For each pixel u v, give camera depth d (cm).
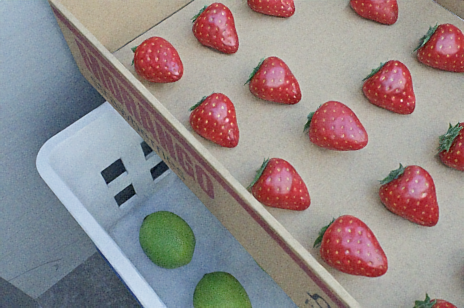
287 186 33.1
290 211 35.1
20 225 53.5
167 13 43.3
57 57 41.0
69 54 41.7
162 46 38.2
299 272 27.3
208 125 36.0
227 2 44.3
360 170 36.5
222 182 28.2
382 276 32.9
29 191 50.5
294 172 33.9
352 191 35.7
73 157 40.6
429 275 32.9
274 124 38.4
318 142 35.6
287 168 33.6
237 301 44.9
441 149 35.6
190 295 49.4
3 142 43.5
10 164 46.0
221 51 41.3
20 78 40.0
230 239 51.9
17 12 35.9
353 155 37.0
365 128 38.1
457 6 42.3
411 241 34.0
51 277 66.1
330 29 42.6
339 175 36.3
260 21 43.2
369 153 37.1
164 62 37.7
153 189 53.5
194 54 41.7
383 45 41.7
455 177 36.1
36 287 65.2
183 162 32.4
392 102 37.3
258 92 37.7
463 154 34.1
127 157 45.9
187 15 43.7
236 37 40.9
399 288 32.6
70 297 67.1
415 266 33.2
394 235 34.2
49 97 43.4
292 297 31.7
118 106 37.6
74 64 42.8
